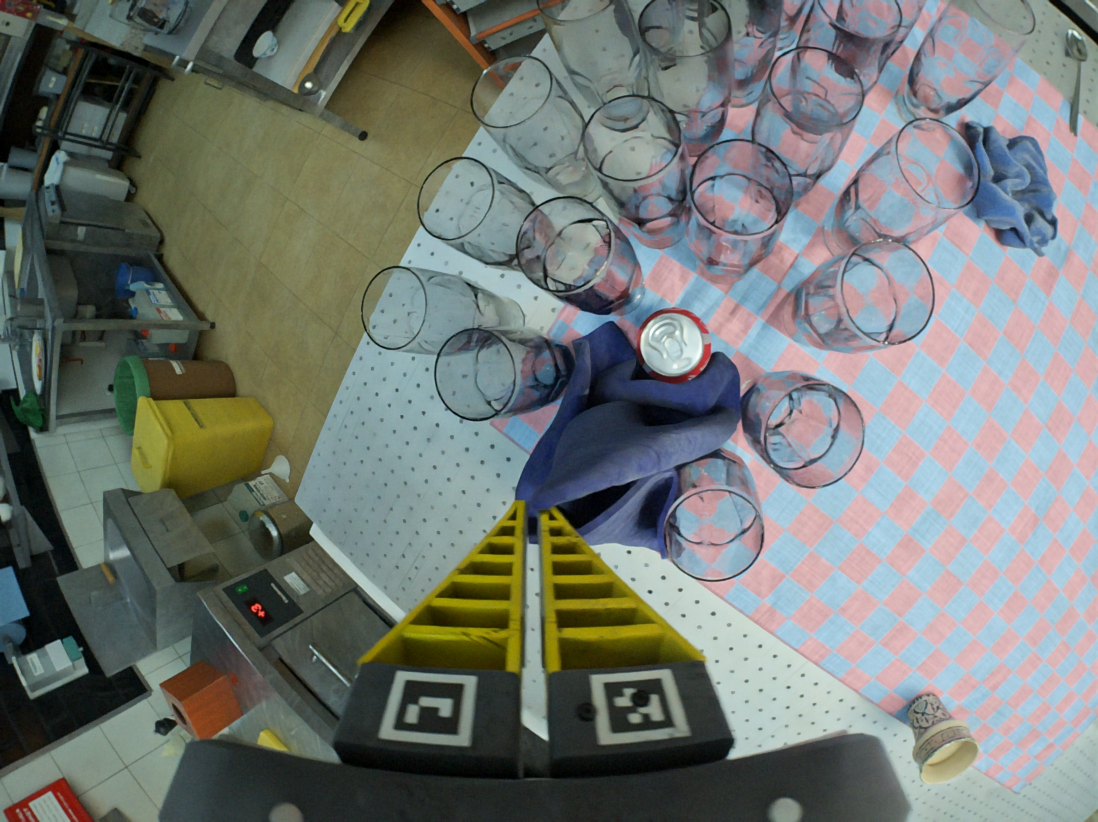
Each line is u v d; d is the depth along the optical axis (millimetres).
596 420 295
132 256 1991
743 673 462
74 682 738
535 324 501
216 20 801
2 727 433
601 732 74
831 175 383
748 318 429
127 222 1920
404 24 1478
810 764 59
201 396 1752
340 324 1684
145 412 1336
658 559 483
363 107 1570
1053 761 293
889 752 402
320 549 1191
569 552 150
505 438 527
